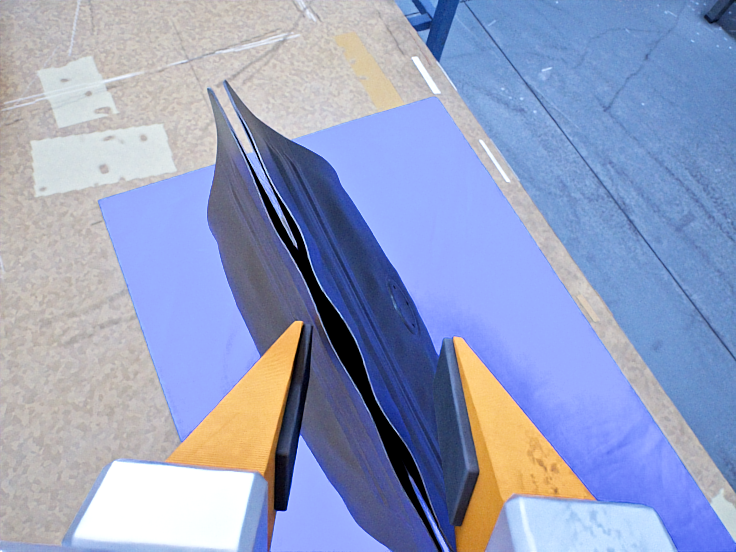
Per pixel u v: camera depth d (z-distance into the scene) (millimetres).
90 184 382
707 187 1638
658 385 374
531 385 360
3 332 330
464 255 398
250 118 99
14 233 358
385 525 126
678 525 334
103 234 367
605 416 358
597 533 57
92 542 50
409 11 1802
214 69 444
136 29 451
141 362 333
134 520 52
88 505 53
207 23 465
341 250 126
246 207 113
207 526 53
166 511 53
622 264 1472
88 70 426
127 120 410
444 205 415
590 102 1730
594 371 371
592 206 1546
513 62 1762
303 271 296
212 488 56
